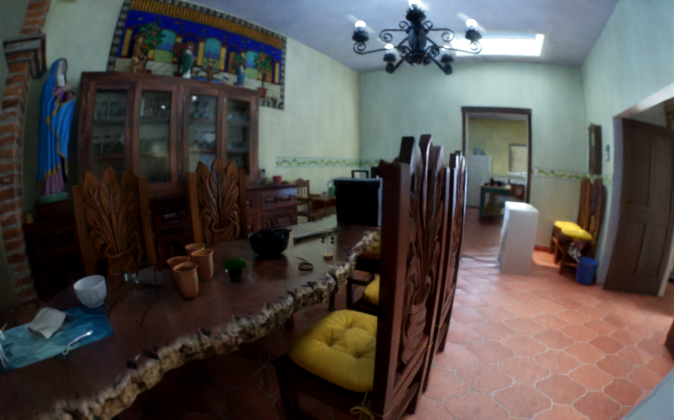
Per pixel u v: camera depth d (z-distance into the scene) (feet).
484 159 24.733
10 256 1.980
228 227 5.792
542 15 5.685
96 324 1.522
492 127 25.468
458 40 10.757
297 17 8.084
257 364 4.710
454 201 3.372
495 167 26.211
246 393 3.883
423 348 3.067
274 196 8.974
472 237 14.494
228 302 2.289
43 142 2.769
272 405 3.690
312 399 3.910
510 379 3.962
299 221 12.194
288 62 10.065
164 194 5.999
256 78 8.846
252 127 8.238
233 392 3.853
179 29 5.701
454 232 3.826
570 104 9.303
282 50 9.594
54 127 2.898
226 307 2.195
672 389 0.514
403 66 13.484
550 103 9.896
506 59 10.311
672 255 4.646
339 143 14.154
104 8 3.297
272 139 10.149
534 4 5.243
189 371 4.156
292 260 3.493
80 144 3.738
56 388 0.706
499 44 9.746
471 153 27.337
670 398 0.484
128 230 3.765
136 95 4.729
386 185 1.731
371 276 8.058
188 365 4.320
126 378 1.110
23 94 1.804
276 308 2.279
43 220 2.980
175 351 1.557
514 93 10.796
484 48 10.205
